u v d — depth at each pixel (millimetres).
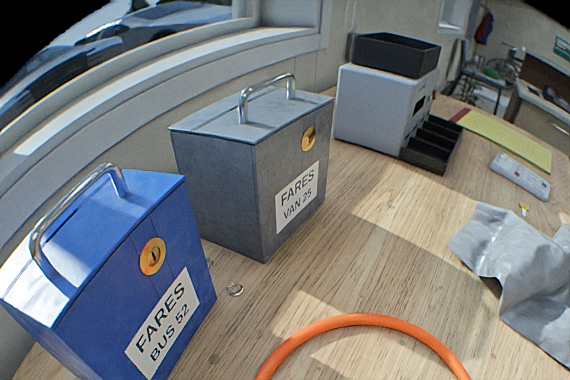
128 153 378
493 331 403
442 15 1729
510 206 531
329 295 407
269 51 465
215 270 414
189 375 354
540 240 358
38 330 206
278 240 419
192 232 287
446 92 2679
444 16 1716
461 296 422
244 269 417
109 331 234
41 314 176
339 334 385
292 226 433
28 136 261
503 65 2962
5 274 190
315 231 452
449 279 432
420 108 511
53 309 178
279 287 407
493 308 418
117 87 302
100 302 212
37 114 263
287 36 473
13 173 220
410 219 479
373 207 484
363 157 550
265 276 414
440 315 406
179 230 267
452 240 438
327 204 480
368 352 378
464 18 1643
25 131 265
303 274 418
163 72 321
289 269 420
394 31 847
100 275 201
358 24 634
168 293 293
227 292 401
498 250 391
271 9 474
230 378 355
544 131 1182
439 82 2125
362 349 379
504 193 549
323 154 391
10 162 226
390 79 411
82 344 209
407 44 458
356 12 573
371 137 533
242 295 400
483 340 396
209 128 275
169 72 331
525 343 400
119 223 210
